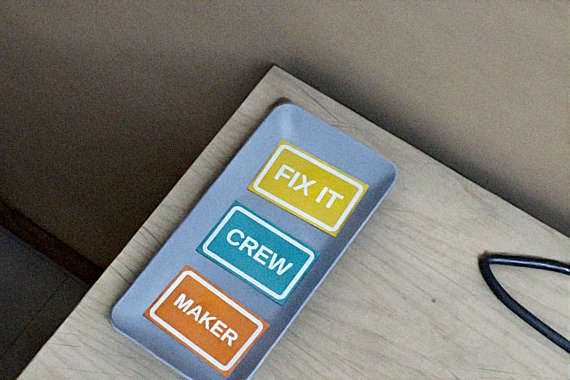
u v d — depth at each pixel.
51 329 1.836
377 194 0.903
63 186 1.590
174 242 0.885
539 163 0.872
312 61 0.953
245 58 1.015
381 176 0.910
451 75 0.852
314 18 0.902
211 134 1.177
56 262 1.872
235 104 1.094
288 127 0.931
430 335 0.869
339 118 0.942
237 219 0.903
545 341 0.866
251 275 0.885
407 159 0.927
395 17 0.838
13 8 1.230
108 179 1.461
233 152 0.932
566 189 0.877
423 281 0.886
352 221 0.899
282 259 0.889
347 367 0.861
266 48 0.981
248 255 0.891
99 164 1.439
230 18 0.978
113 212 1.548
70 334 0.875
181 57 1.086
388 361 0.862
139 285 0.871
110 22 1.118
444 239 0.899
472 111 0.871
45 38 1.240
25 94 1.405
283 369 0.861
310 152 0.928
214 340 0.865
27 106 1.433
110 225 1.599
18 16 1.238
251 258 0.890
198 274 0.886
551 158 0.857
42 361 0.867
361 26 0.872
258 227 0.900
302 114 0.924
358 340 0.869
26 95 1.406
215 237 0.897
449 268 0.890
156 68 1.136
